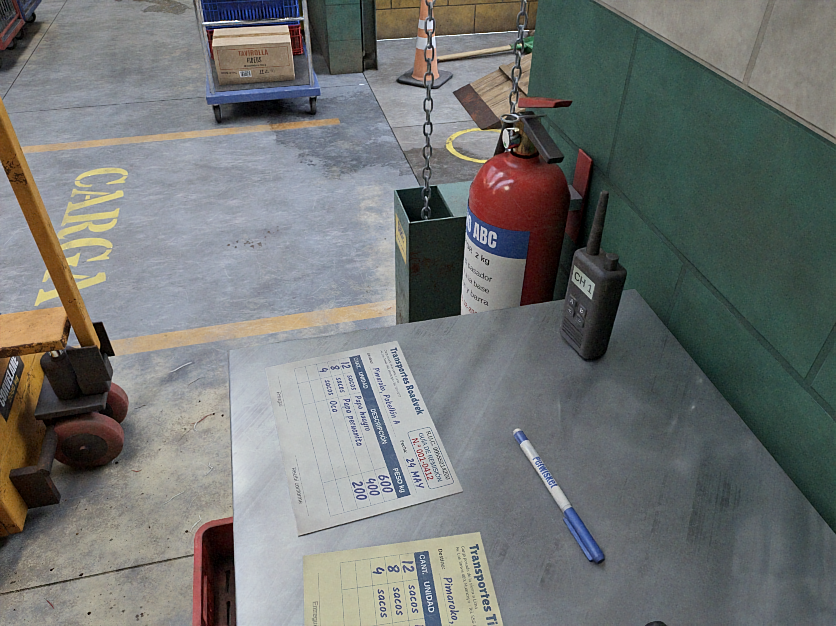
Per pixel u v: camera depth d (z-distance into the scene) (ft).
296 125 11.193
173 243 8.350
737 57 2.012
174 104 11.857
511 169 2.924
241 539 1.781
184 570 4.926
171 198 9.233
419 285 4.567
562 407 2.167
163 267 7.943
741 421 2.127
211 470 5.638
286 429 2.077
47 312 5.043
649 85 2.489
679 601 1.658
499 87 11.843
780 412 2.054
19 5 14.090
